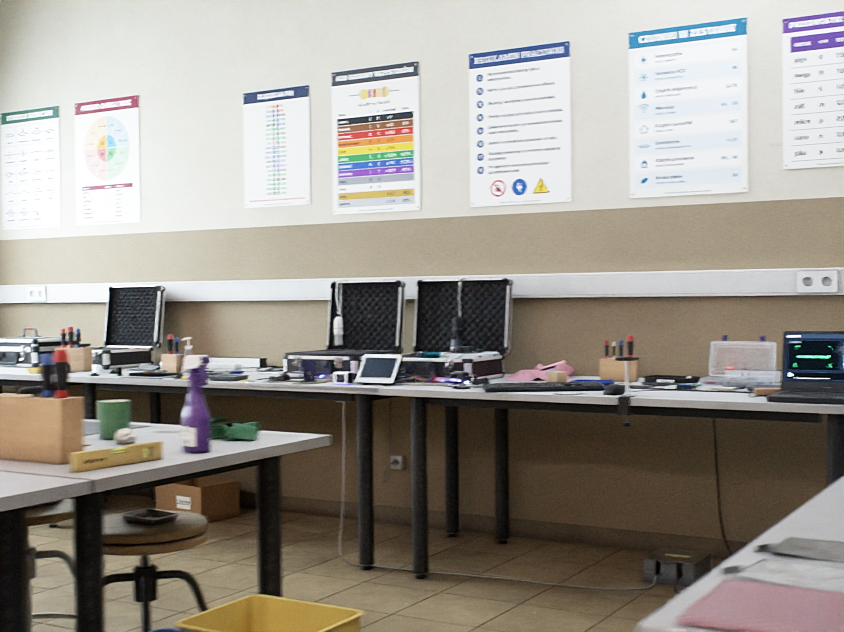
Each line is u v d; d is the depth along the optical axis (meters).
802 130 4.507
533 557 4.772
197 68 6.102
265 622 2.586
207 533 2.917
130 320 6.203
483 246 5.247
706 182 4.707
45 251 6.731
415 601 4.105
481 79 5.228
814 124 4.483
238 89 5.962
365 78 5.551
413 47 5.415
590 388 4.177
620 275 4.854
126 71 6.367
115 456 2.425
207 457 2.549
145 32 6.287
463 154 5.290
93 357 5.807
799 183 4.522
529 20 5.104
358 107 5.575
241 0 5.939
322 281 5.647
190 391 2.637
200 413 2.615
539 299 5.109
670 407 3.911
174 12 6.176
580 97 4.988
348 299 5.361
